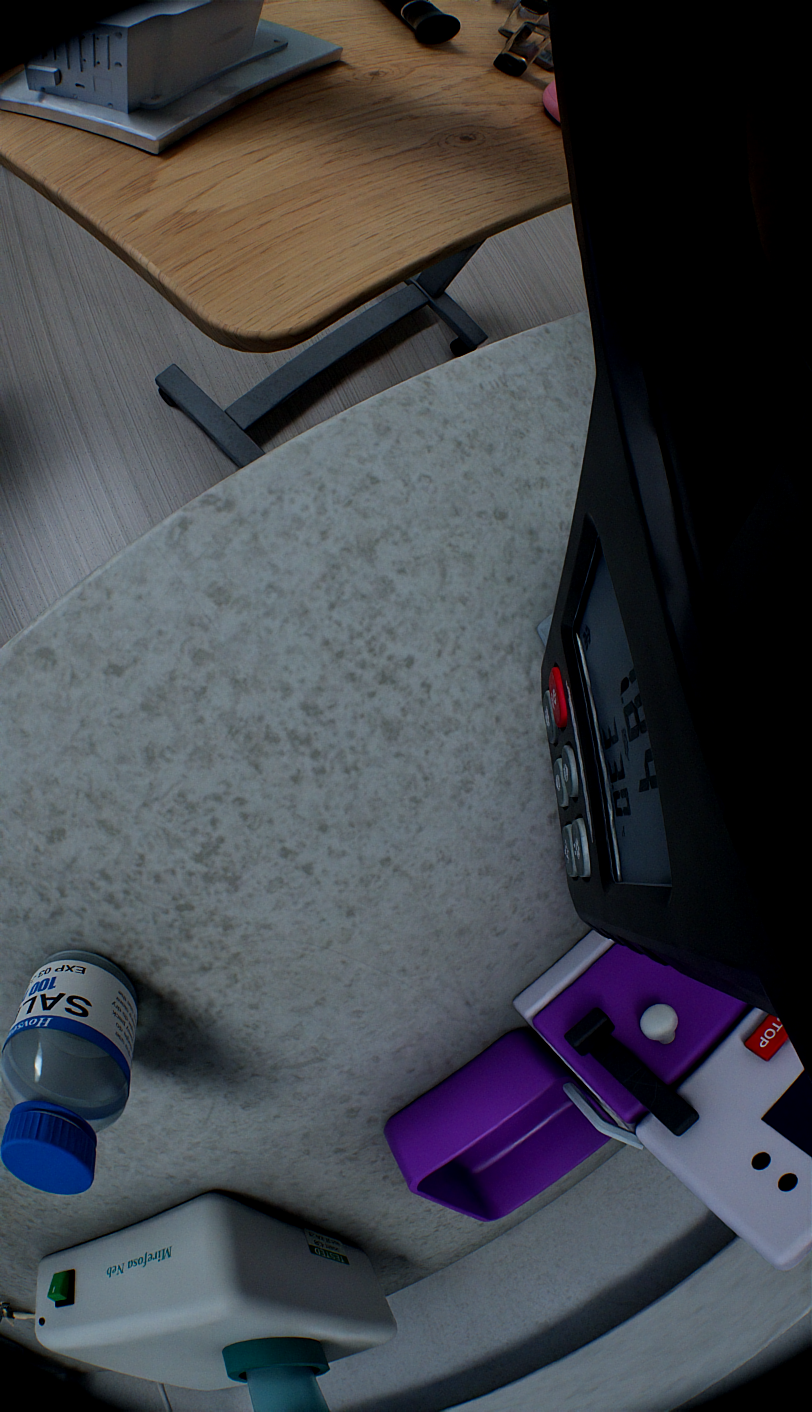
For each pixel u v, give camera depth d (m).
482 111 0.227
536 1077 0.227
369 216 0.224
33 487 0.860
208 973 0.209
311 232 0.216
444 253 0.246
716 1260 0.184
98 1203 0.200
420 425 0.208
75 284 0.795
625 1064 0.182
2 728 0.171
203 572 0.189
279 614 0.201
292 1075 0.229
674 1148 0.144
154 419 0.922
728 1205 0.111
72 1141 0.104
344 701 0.214
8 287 0.737
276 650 0.202
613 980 0.235
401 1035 0.245
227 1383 0.150
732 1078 0.155
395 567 0.213
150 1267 0.167
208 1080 0.215
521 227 1.100
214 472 0.981
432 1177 0.233
